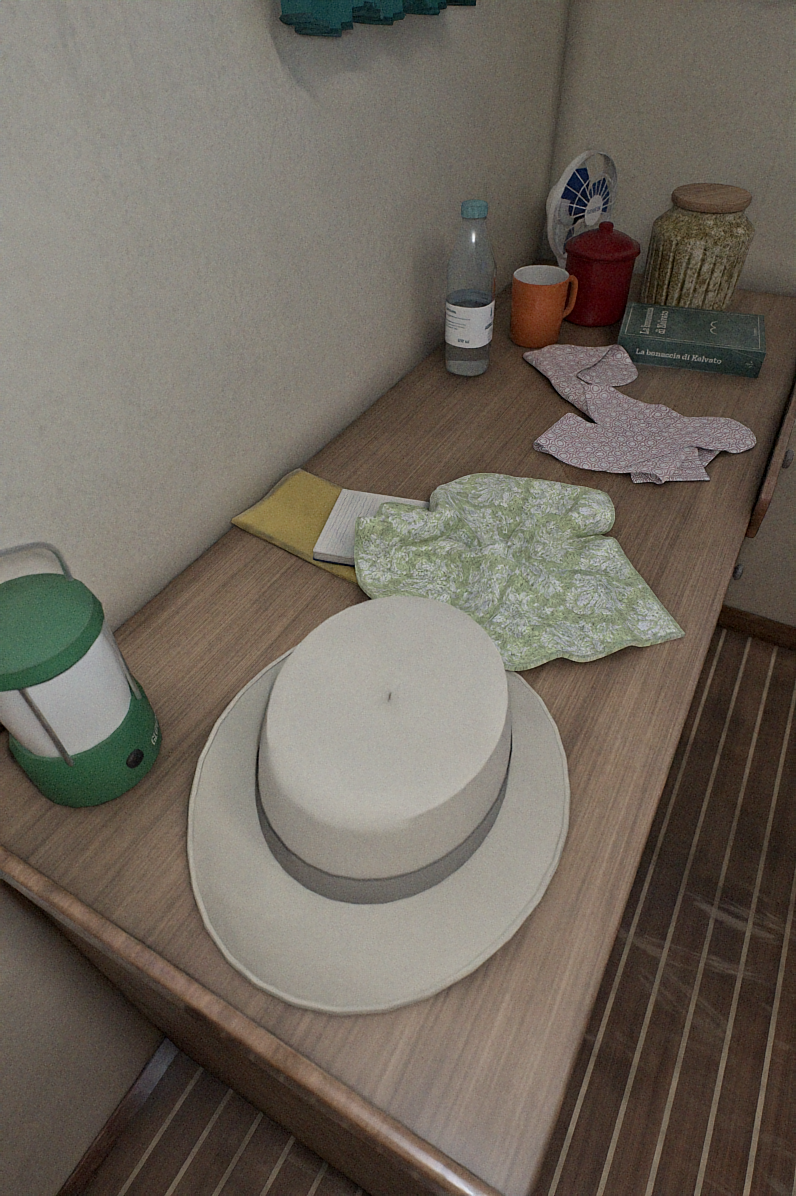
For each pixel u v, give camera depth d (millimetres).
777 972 1100
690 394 908
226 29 529
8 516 503
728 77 1010
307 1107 563
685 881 1207
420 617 450
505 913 425
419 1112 371
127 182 499
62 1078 805
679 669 581
